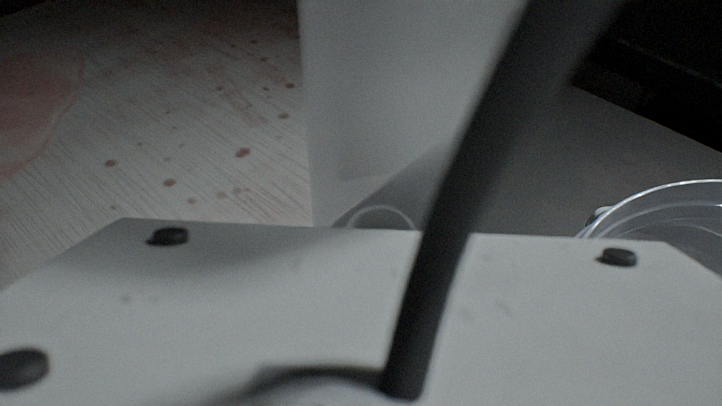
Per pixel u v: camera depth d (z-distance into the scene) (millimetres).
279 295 71
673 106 1474
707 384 53
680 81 672
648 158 519
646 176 499
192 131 521
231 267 80
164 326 61
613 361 57
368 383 51
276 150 505
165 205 447
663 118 1441
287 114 547
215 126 528
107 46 637
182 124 529
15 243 411
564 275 82
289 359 55
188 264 80
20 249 406
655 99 1496
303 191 466
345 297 71
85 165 480
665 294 76
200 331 60
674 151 529
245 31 673
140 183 466
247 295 70
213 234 94
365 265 83
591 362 57
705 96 657
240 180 473
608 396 51
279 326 62
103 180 467
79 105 547
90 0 731
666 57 675
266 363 54
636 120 566
